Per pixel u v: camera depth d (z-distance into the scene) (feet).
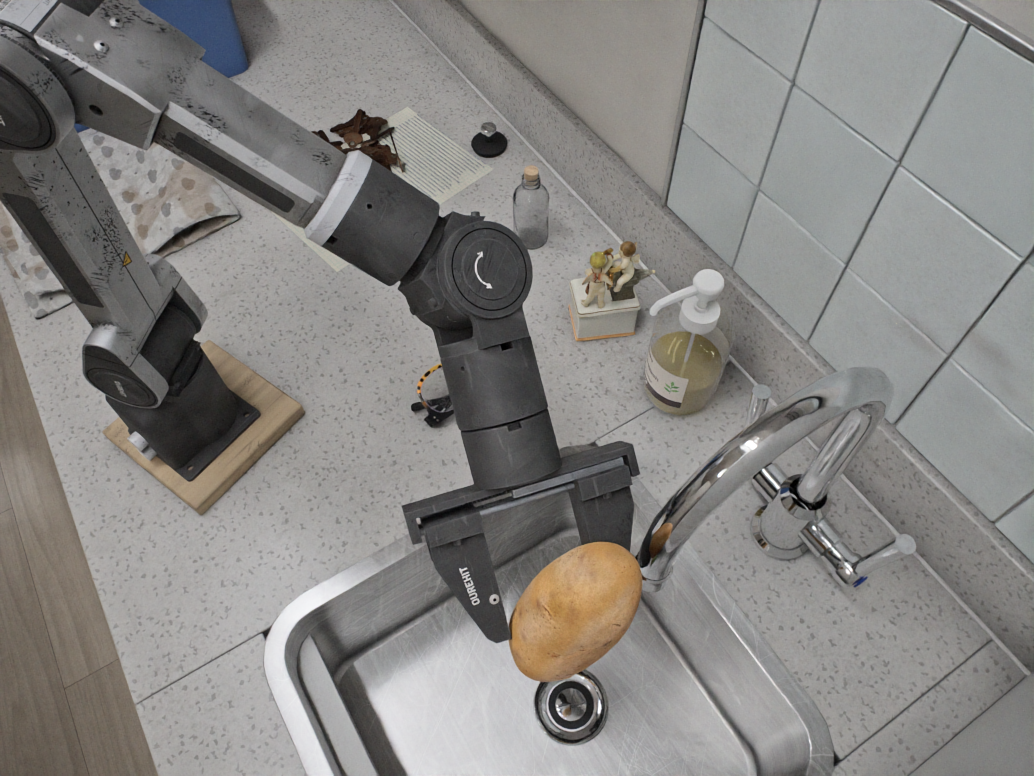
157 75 1.249
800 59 1.789
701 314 2.160
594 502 1.591
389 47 3.551
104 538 2.269
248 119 1.326
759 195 2.124
